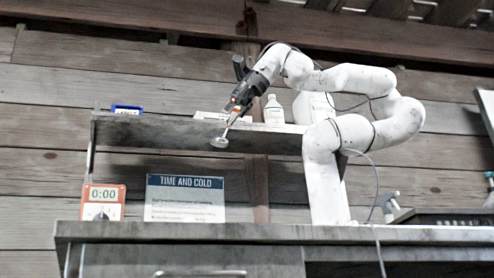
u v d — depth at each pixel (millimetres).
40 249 1629
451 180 2205
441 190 2160
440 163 2244
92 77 2051
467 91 2557
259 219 1867
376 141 1421
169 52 2225
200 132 1737
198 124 1702
